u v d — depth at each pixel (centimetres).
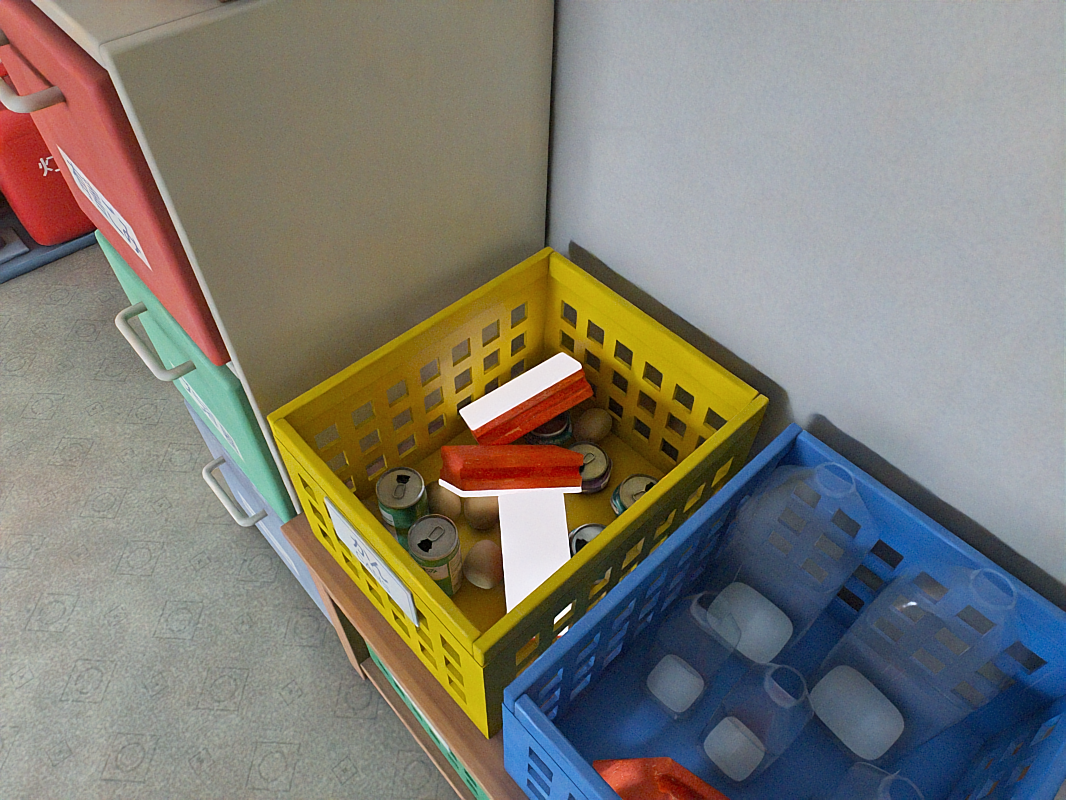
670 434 88.8
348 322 77.3
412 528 77.7
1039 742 61.1
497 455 82.3
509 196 82.8
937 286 57.3
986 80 47.5
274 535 114.7
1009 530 63.9
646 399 95.0
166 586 131.9
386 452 88.6
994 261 53.1
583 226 86.3
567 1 70.4
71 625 127.3
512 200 83.5
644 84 68.6
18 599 130.0
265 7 52.8
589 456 92.4
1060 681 64.0
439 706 77.3
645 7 64.1
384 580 69.0
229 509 106.1
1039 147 47.2
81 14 50.7
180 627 127.4
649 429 98.1
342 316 76.2
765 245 67.8
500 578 83.3
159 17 50.6
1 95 57.1
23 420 154.0
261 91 56.2
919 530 65.9
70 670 122.6
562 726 75.6
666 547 63.3
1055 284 50.8
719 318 77.2
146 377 161.6
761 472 69.6
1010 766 62.9
